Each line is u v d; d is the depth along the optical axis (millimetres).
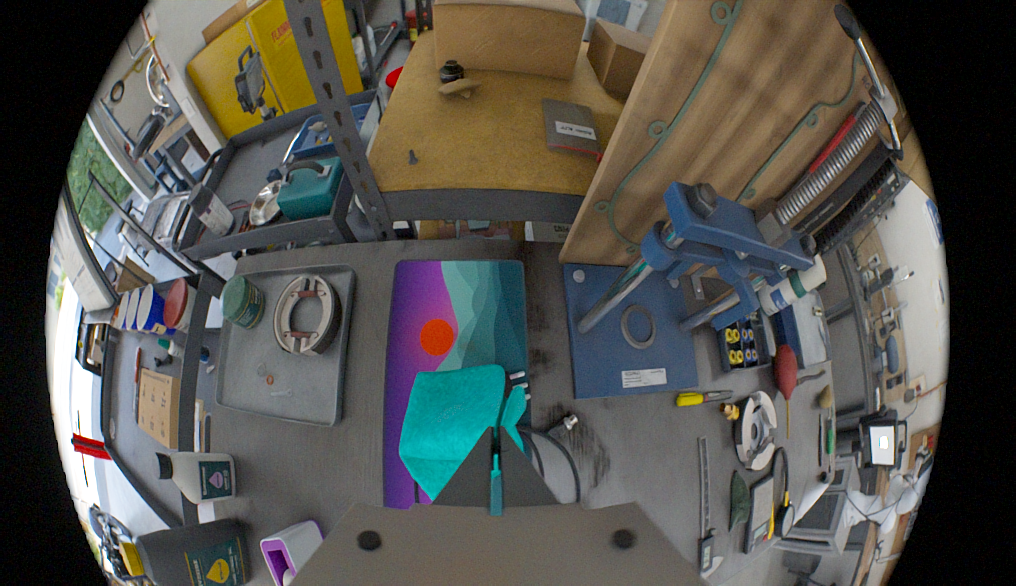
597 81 494
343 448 304
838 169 62
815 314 423
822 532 417
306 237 448
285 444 295
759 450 324
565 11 348
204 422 493
